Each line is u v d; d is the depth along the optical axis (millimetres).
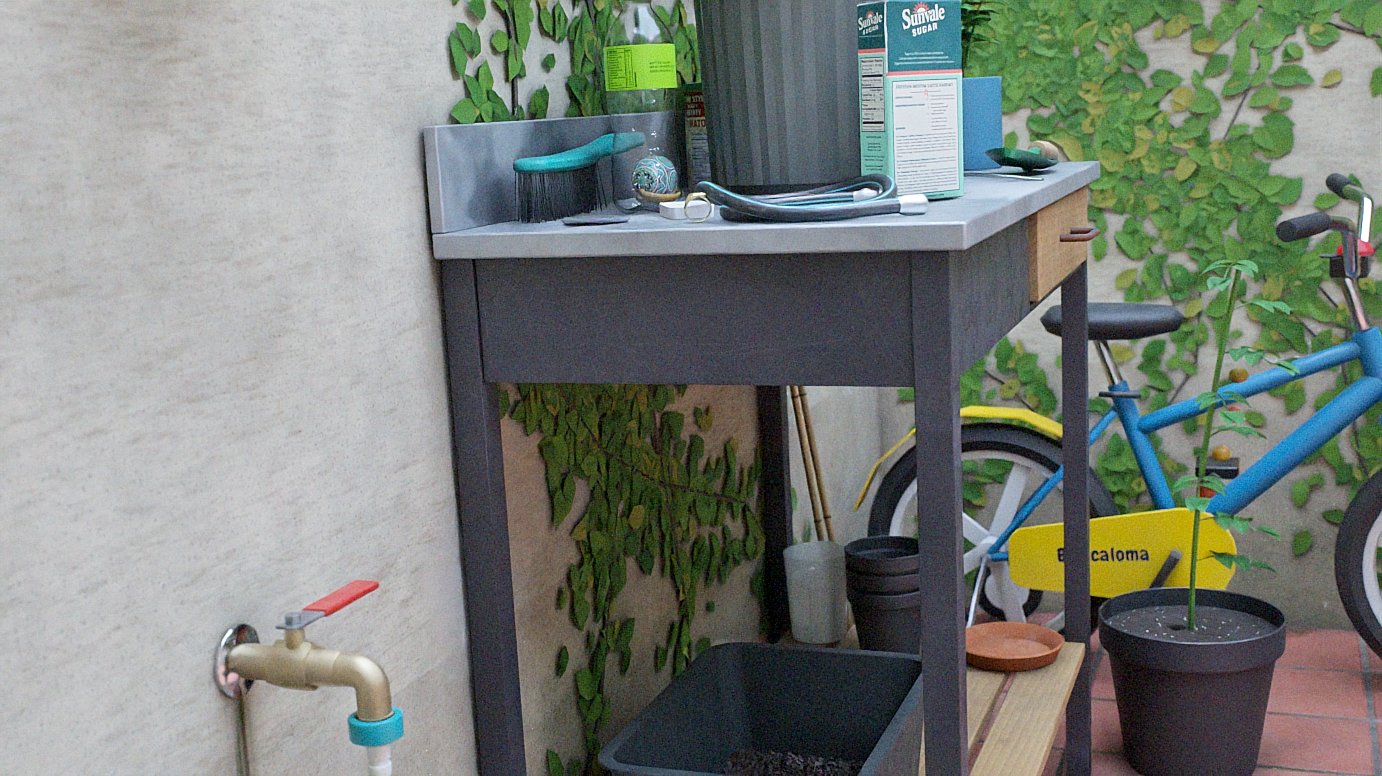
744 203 1286
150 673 1040
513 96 1506
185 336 1068
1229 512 2385
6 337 919
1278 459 2345
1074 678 2013
